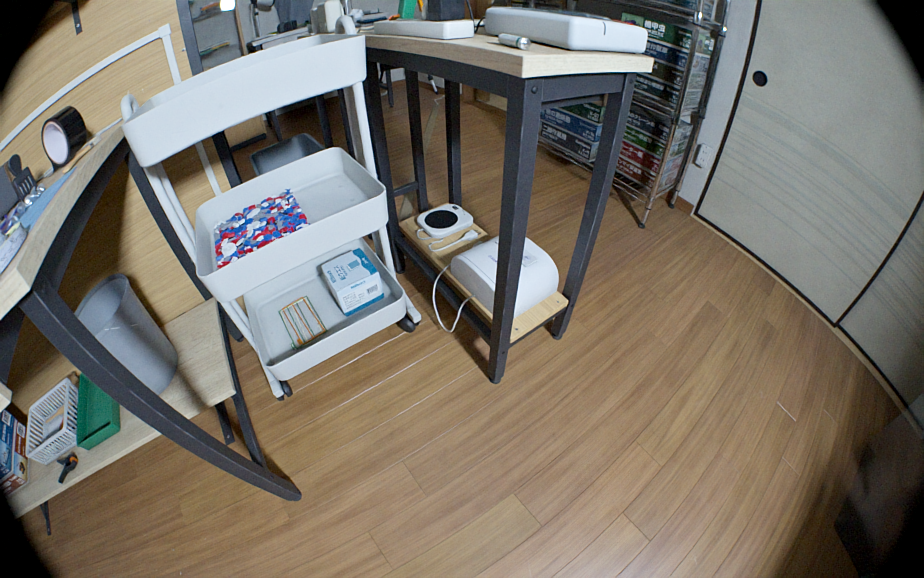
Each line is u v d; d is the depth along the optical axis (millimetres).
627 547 552
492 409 798
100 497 499
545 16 330
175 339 679
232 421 746
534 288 753
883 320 665
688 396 788
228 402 782
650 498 622
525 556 563
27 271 116
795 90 700
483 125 1978
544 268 765
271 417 765
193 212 664
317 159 754
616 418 766
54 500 410
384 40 481
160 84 440
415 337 941
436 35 390
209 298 773
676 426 735
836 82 536
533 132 391
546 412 788
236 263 490
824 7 405
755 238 1130
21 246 119
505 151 421
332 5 649
